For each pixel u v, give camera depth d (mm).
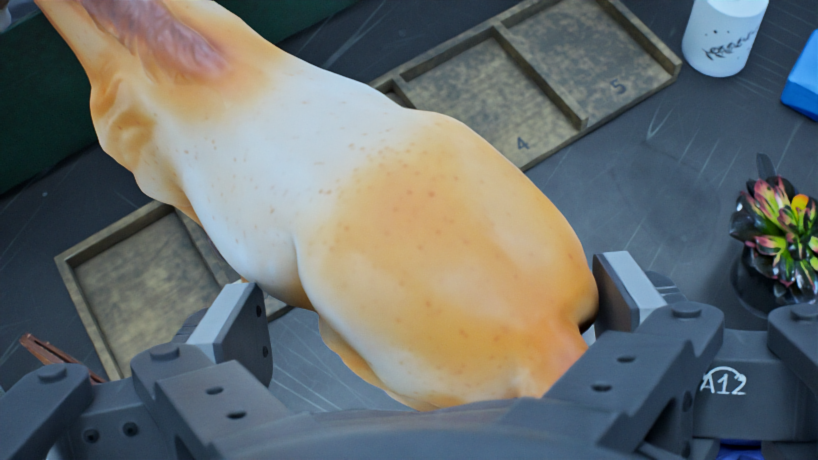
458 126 170
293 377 478
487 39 577
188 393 114
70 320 501
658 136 542
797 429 129
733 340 137
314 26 601
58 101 519
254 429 97
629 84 553
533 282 158
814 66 530
